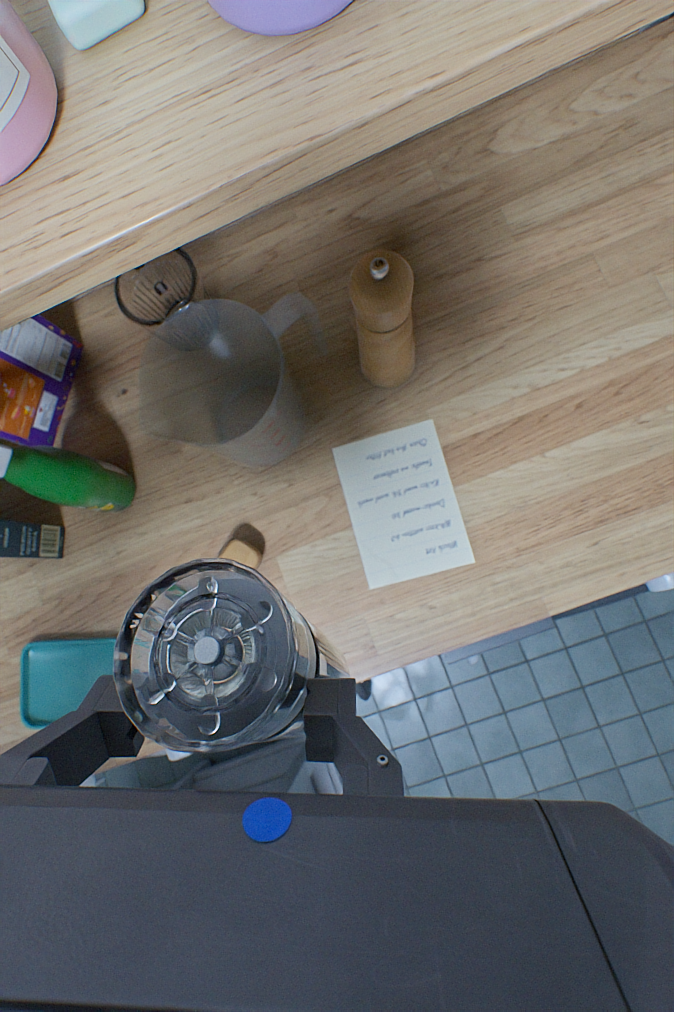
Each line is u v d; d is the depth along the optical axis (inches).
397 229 21.69
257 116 8.18
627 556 18.99
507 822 4.01
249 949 3.32
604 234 20.29
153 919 3.50
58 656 21.99
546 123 21.11
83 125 8.69
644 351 19.61
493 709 52.21
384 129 8.25
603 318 19.97
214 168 8.21
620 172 20.43
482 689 52.57
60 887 3.71
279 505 21.32
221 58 8.39
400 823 4.04
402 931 3.37
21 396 20.84
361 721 5.47
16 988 3.18
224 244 22.92
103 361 23.32
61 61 8.90
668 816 48.79
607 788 49.85
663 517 18.93
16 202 8.76
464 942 3.30
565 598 19.19
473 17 7.75
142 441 22.61
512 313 20.56
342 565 20.65
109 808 4.26
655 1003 2.96
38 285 8.78
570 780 50.44
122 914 3.53
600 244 20.27
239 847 3.92
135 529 22.25
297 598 20.81
